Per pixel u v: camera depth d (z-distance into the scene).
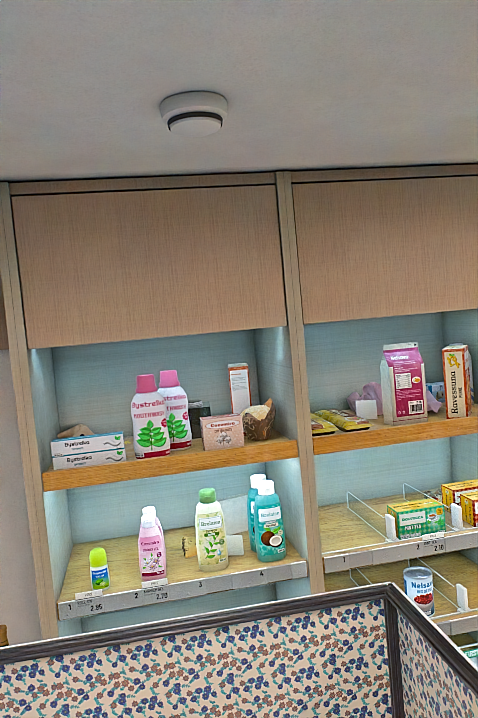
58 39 0.690
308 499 1.427
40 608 1.316
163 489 1.769
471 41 0.792
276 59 0.794
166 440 1.402
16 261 1.273
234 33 0.713
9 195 1.265
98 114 0.936
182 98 0.877
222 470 1.801
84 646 1.054
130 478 1.345
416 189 1.450
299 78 0.865
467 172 1.478
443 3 0.685
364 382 1.878
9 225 1.267
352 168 1.437
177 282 1.346
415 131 1.178
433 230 1.463
